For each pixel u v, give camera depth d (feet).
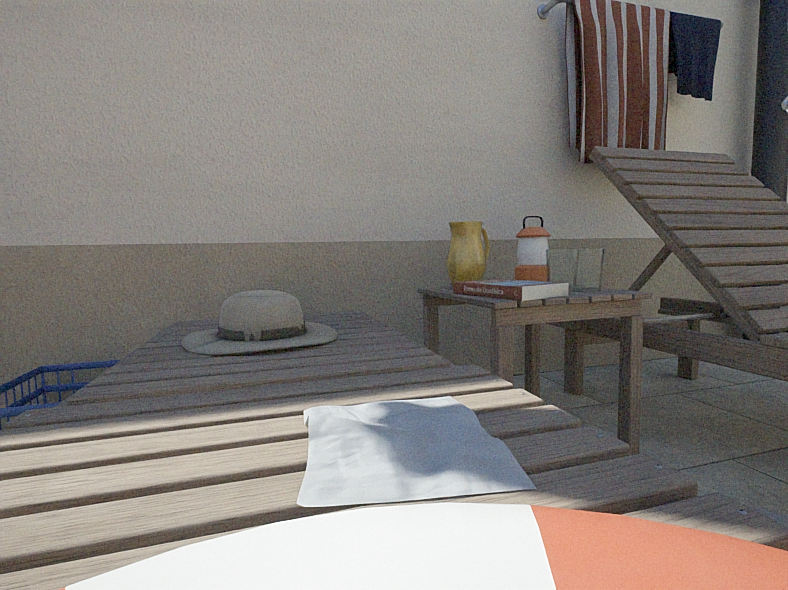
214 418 1.603
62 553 0.902
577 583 0.691
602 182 5.856
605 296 3.157
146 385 2.038
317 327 3.353
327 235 4.866
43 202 4.087
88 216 4.199
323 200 4.823
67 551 0.905
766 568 0.733
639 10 5.339
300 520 0.911
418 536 0.807
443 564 0.722
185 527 0.969
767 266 3.496
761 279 3.356
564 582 0.692
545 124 5.539
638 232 6.094
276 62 4.570
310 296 4.866
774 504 2.735
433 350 4.152
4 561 0.875
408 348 2.761
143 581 0.725
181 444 1.385
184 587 0.713
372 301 5.076
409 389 1.896
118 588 0.708
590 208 5.835
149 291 4.402
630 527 0.838
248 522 1.006
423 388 1.905
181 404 1.764
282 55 4.582
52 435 1.478
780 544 0.887
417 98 5.035
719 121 6.352
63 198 4.130
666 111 5.473
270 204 4.667
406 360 2.410
